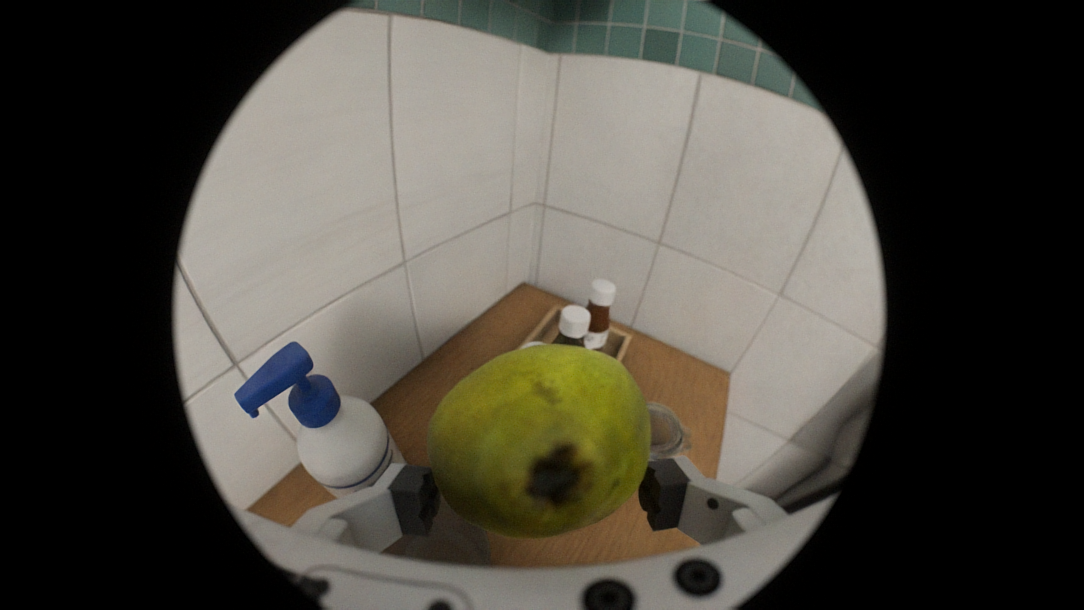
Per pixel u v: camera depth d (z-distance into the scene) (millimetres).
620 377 78
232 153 126
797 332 352
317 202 202
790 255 316
